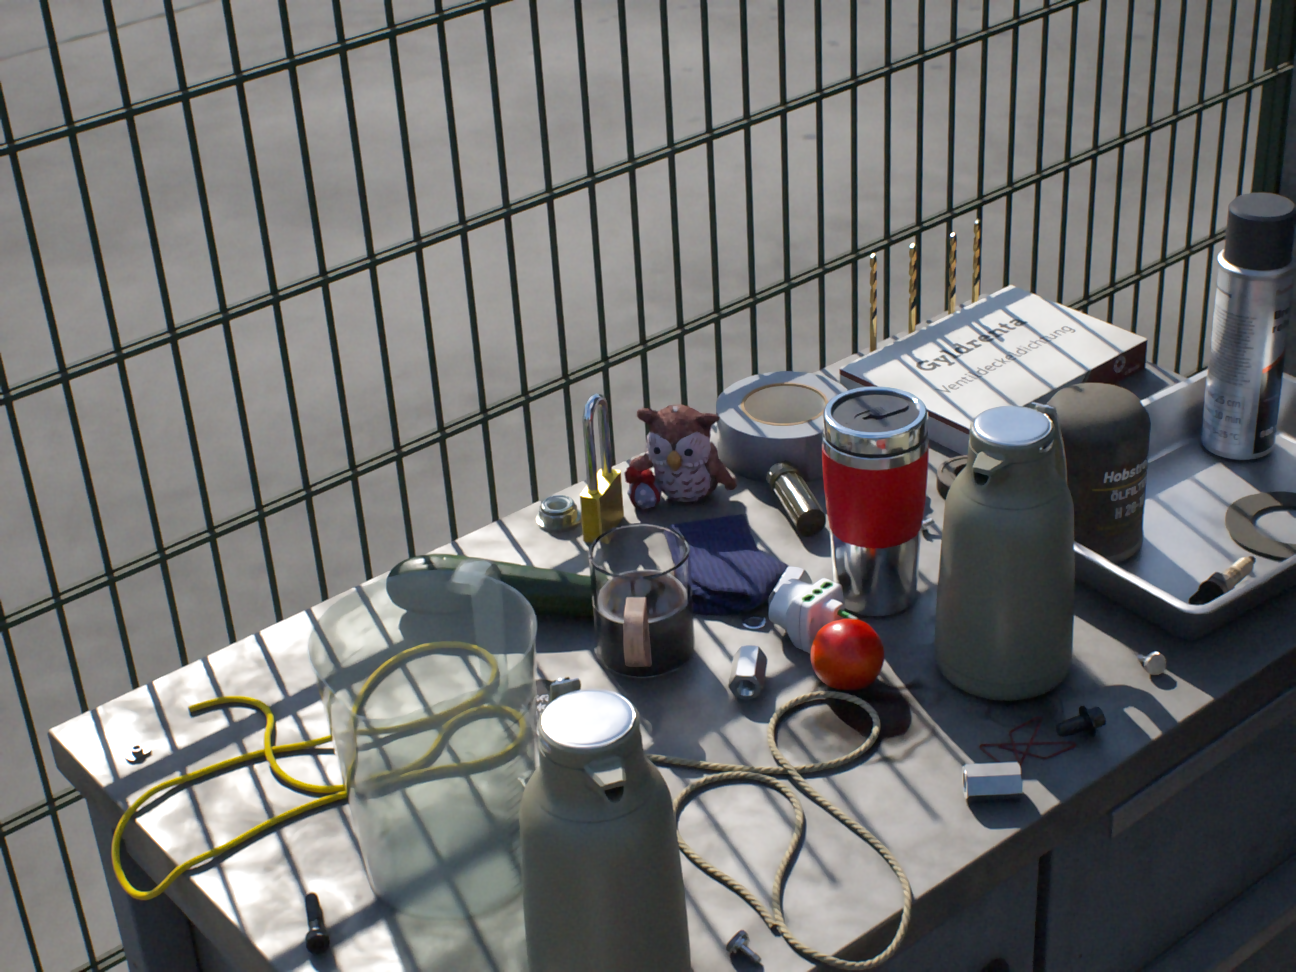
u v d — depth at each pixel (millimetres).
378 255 1854
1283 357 1826
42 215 4684
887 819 1484
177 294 4290
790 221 4432
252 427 3789
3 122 1575
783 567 1746
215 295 4276
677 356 3934
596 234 2006
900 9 5561
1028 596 1535
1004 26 2269
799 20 5530
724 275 4224
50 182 4849
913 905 1411
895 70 2183
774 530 1818
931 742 1555
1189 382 1901
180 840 1507
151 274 4381
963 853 1449
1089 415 1678
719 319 2153
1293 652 1634
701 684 1633
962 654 1578
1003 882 1547
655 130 4918
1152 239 4258
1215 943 1785
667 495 1862
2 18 5921
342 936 1412
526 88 5206
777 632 1687
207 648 3199
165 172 4862
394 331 4090
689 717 1597
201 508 3555
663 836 1265
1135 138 2501
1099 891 1651
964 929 1537
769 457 1872
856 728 1574
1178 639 1649
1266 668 1615
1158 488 1838
